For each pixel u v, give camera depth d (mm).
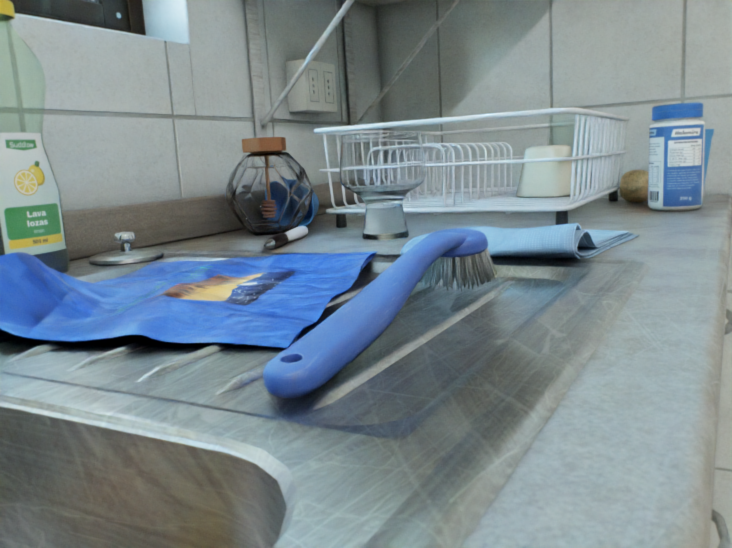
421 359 297
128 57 755
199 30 852
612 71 1087
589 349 279
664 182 824
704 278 417
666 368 255
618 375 250
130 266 598
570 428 206
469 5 1179
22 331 359
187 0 832
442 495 162
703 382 239
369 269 537
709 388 236
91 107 714
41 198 529
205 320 367
